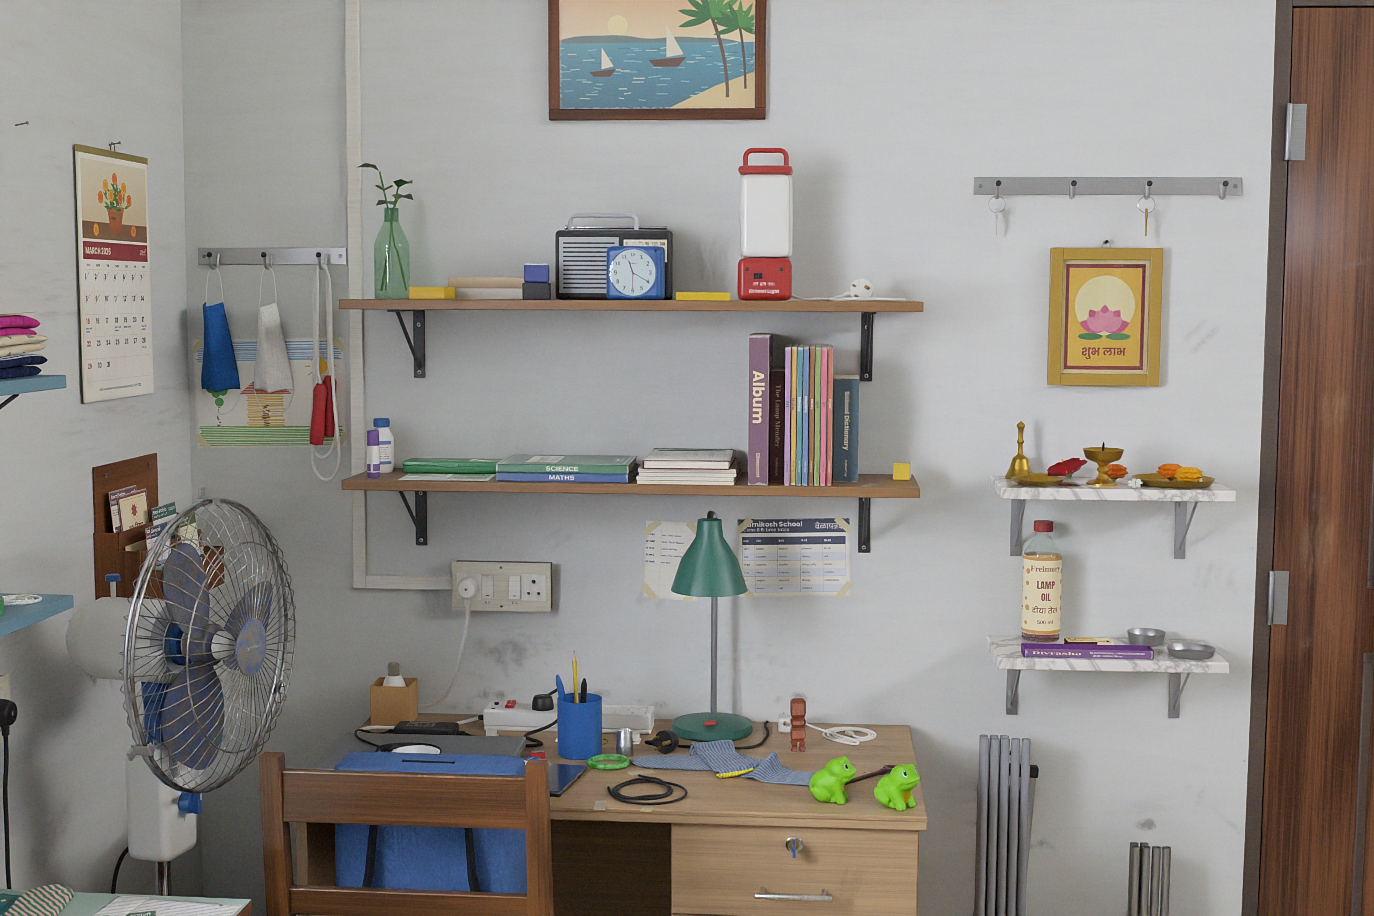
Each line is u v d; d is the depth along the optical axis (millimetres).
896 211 3006
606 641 3128
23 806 2504
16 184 2460
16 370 2107
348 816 2316
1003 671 3071
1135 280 2973
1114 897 3095
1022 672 3068
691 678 3121
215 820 3227
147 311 2926
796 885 2572
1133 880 2987
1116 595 3040
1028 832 3049
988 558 3053
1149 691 3052
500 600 3101
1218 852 3070
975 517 3048
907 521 3059
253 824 3222
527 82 3038
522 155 3052
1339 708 3027
